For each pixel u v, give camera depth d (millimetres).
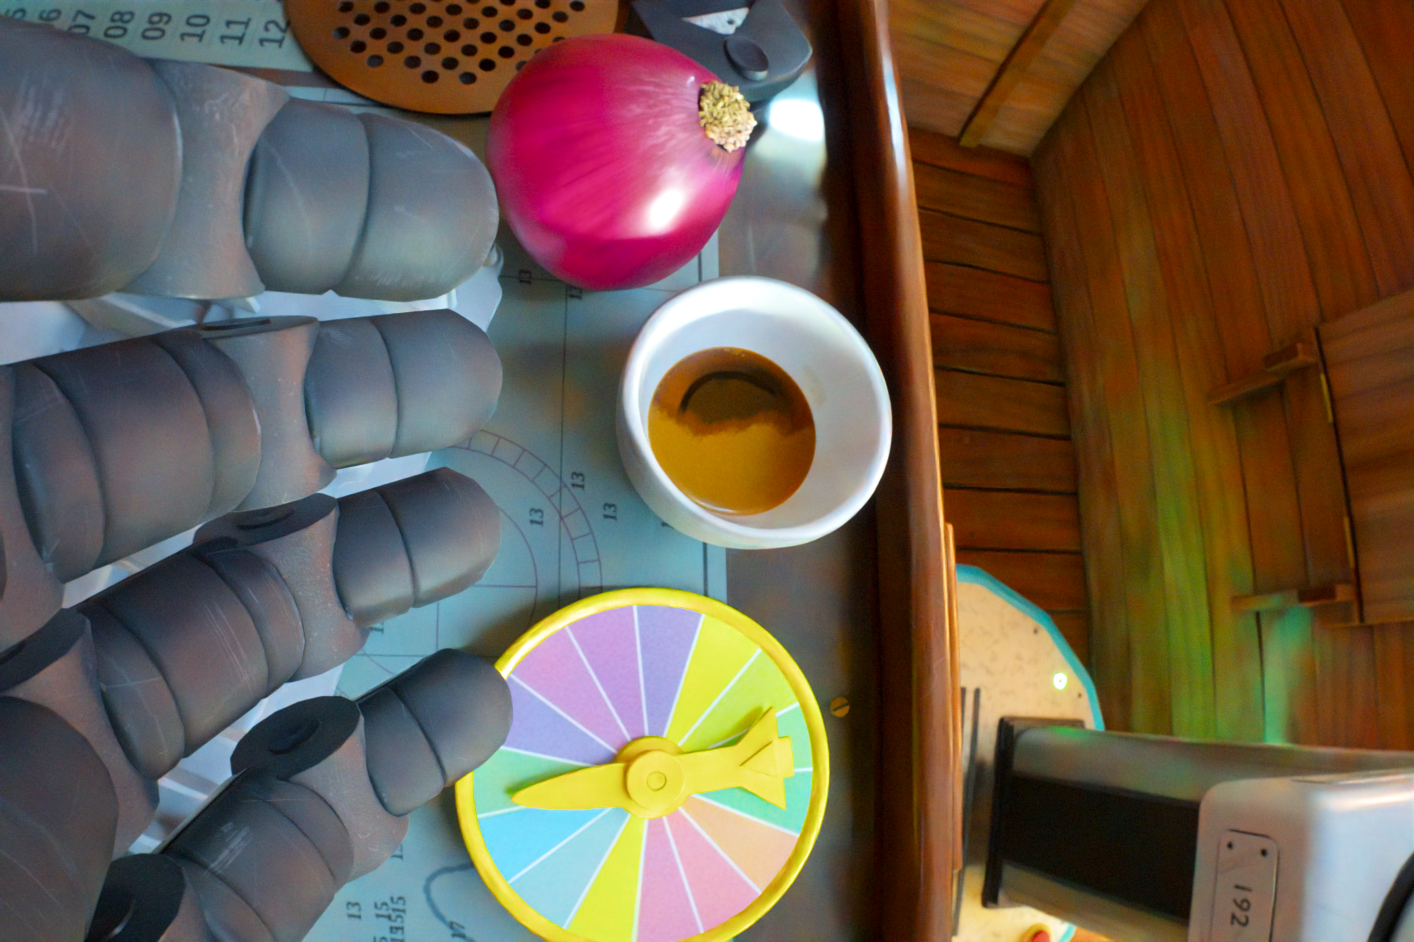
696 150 195
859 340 212
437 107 250
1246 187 996
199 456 69
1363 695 795
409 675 113
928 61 1305
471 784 202
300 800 91
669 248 214
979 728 925
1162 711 1122
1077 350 1376
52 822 51
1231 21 992
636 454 189
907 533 244
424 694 109
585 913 202
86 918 53
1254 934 288
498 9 264
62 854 51
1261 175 968
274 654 89
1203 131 1070
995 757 923
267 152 54
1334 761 520
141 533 66
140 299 199
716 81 194
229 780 92
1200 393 1092
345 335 87
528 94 193
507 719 117
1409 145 740
